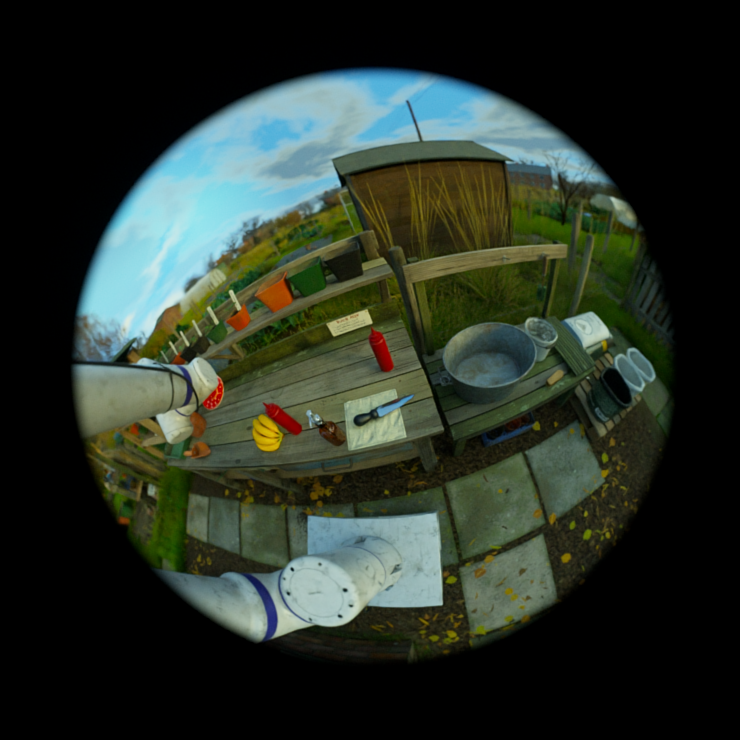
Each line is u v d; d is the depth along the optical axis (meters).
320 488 1.356
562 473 0.839
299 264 0.720
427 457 0.944
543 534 0.642
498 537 0.771
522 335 0.869
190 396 0.314
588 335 0.950
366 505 1.195
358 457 0.718
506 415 0.857
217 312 0.850
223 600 0.093
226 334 0.816
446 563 0.769
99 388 0.078
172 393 0.243
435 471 1.233
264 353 1.062
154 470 1.527
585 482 0.698
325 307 3.082
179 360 0.835
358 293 2.988
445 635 0.372
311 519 0.508
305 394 0.865
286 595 0.167
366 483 1.311
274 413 0.627
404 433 0.632
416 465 1.304
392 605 0.267
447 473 1.197
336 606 0.152
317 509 1.237
